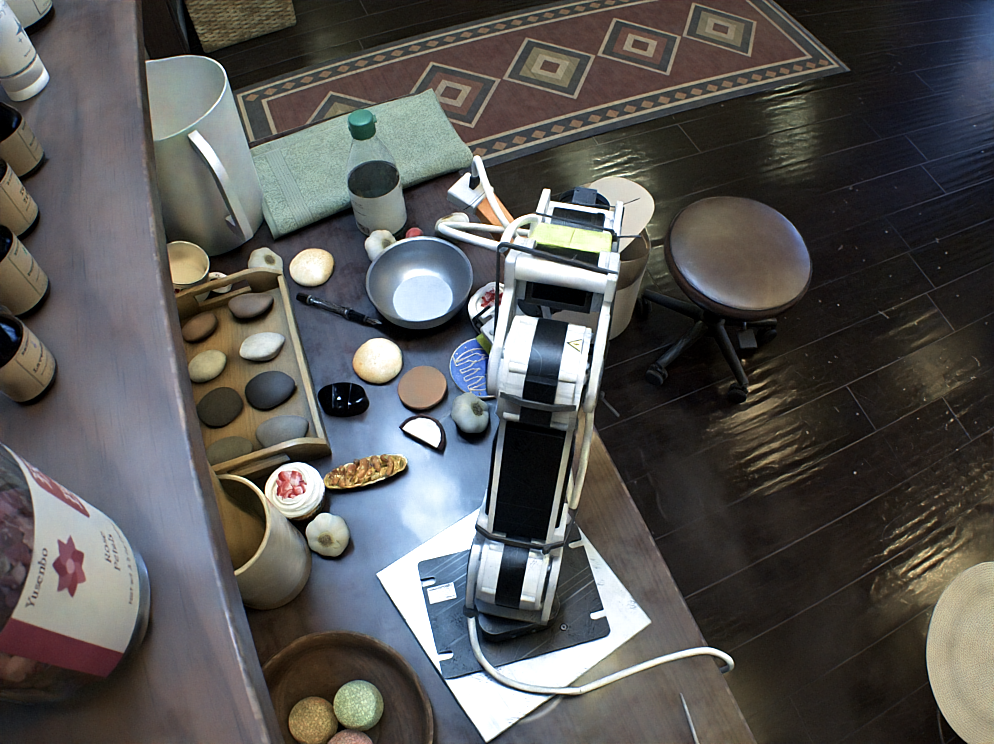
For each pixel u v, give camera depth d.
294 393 0.840
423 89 2.354
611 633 0.700
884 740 1.349
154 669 0.261
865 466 1.679
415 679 0.631
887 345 1.860
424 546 0.744
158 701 0.255
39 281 0.342
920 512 1.616
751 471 1.674
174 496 0.299
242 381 0.847
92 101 0.439
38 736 0.243
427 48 2.476
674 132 2.263
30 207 0.369
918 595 1.512
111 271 0.362
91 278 0.360
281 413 0.826
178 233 0.901
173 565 0.284
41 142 0.420
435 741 0.656
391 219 0.931
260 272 0.880
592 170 2.165
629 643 0.707
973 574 1.528
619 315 1.754
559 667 0.683
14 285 0.325
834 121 2.328
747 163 2.200
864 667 1.434
